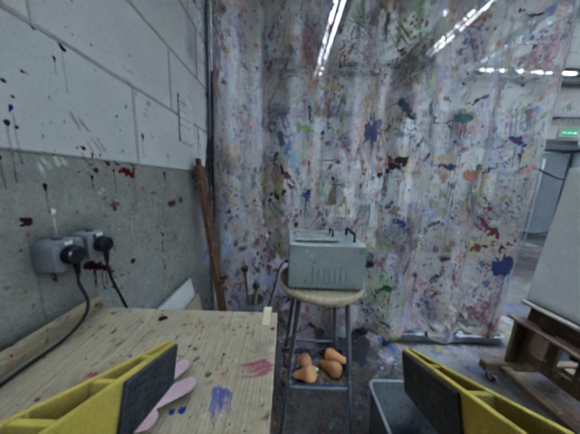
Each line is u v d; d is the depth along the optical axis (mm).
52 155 453
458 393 56
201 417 302
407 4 1137
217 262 1229
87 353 402
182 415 303
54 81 448
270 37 1183
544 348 1319
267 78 1227
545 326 1171
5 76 370
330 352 1069
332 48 1195
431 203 1357
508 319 1983
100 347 417
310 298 774
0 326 376
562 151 1401
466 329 1754
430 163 1321
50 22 436
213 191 1451
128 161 665
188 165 1073
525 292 2524
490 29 1105
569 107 3942
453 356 1522
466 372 1393
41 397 320
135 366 68
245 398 330
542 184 4755
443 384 61
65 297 487
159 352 74
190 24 1037
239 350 423
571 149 1341
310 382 929
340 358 1040
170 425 291
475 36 1144
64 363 379
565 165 4375
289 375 876
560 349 1135
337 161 1249
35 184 420
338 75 3781
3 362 351
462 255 1309
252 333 471
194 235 1175
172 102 903
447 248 1328
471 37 1156
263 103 3935
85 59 517
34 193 419
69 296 496
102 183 574
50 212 449
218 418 301
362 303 1534
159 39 798
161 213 853
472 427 53
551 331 1144
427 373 68
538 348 1319
